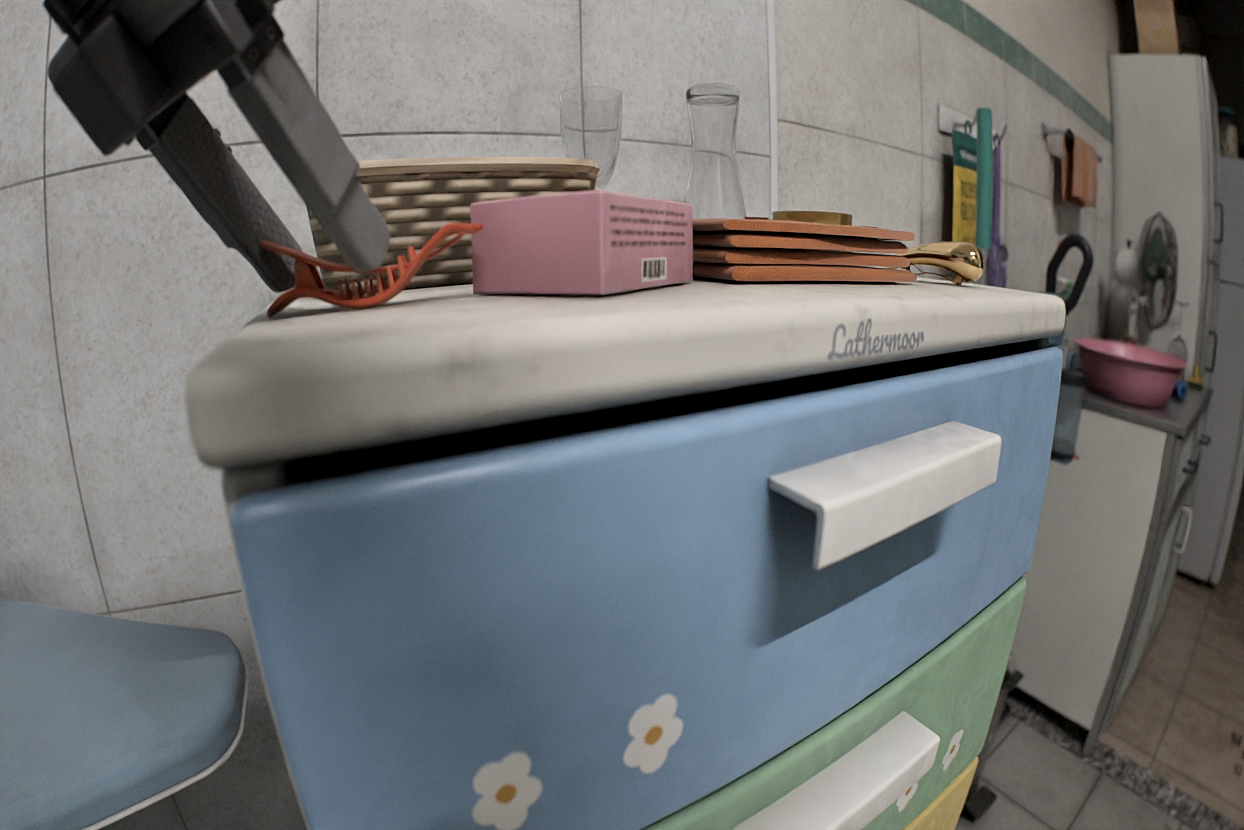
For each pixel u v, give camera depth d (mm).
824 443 255
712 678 251
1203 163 1164
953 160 992
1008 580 404
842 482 232
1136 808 918
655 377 211
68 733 286
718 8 691
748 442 233
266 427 155
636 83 662
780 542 253
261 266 257
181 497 520
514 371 187
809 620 276
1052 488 1258
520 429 651
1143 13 1244
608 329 201
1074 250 1372
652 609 226
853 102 839
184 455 515
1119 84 1405
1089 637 1154
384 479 173
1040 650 1295
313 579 165
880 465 248
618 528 211
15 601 416
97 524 479
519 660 203
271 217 258
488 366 183
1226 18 2193
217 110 470
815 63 790
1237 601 1455
